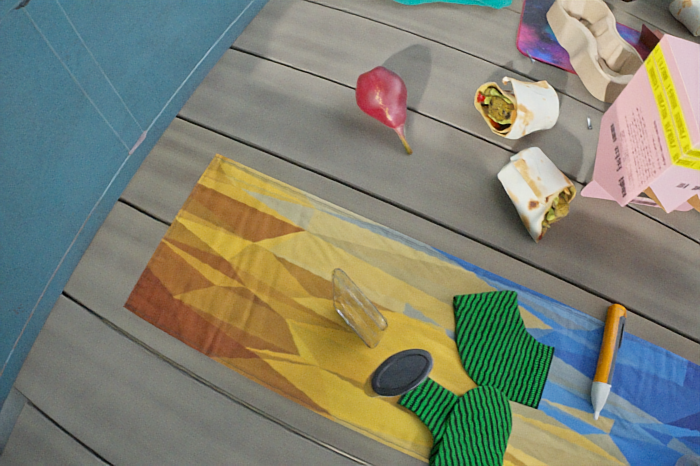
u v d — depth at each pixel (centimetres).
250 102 62.1
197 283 52.4
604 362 46.8
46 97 37.8
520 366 48.4
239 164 58.2
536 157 51.6
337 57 65.0
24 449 44.3
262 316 51.0
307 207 55.9
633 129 42.8
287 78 63.7
